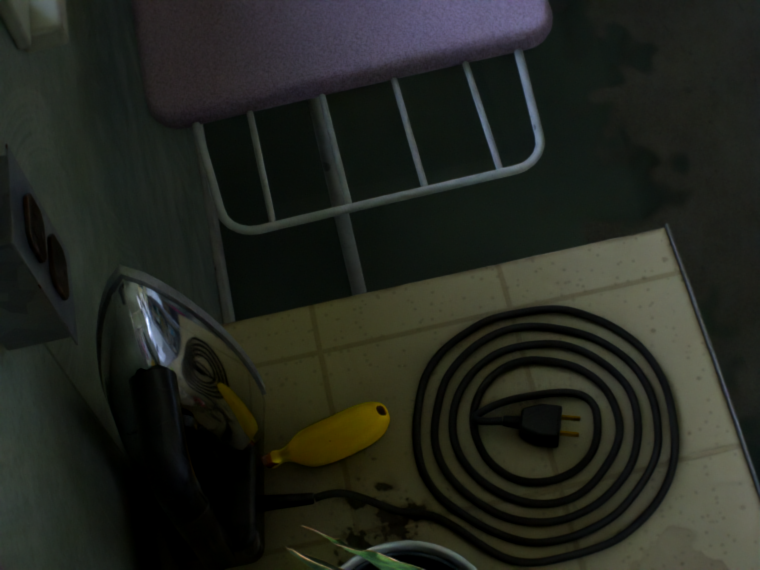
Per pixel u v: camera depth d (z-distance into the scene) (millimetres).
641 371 993
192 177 1996
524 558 934
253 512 930
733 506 942
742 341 1970
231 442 919
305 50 1186
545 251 2073
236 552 922
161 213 1546
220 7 1220
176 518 826
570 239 2080
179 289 1561
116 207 1230
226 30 1206
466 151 2176
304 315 1048
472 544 947
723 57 2224
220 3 1222
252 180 2185
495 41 1178
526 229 2095
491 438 985
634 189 2113
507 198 2126
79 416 886
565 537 937
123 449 1012
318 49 1185
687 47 2241
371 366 1022
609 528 943
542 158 2156
